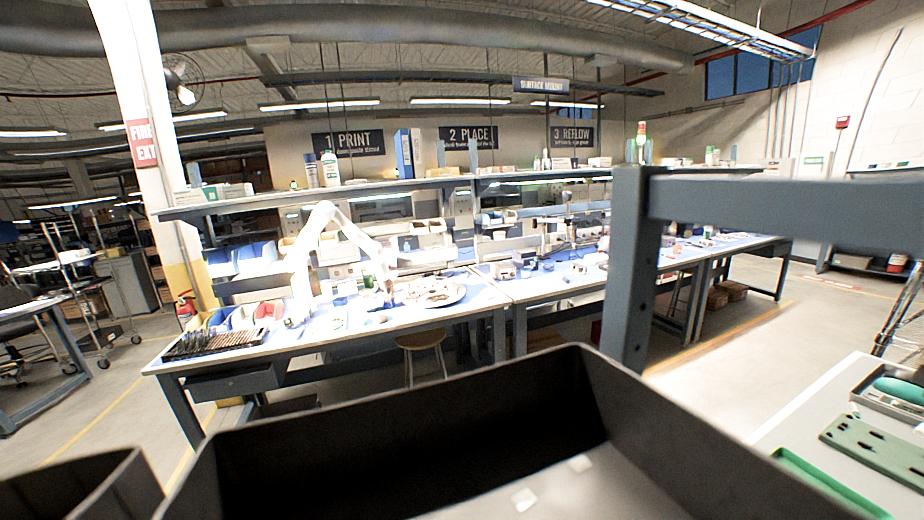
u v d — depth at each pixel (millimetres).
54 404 2104
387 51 6216
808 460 536
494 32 3369
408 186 1740
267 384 1336
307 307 1551
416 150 1713
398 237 4577
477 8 4745
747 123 4479
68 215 3443
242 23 2565
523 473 272
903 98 2902
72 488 195
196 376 1237
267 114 9704
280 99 8441
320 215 1346
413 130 1679
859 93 3143
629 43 3939
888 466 493
